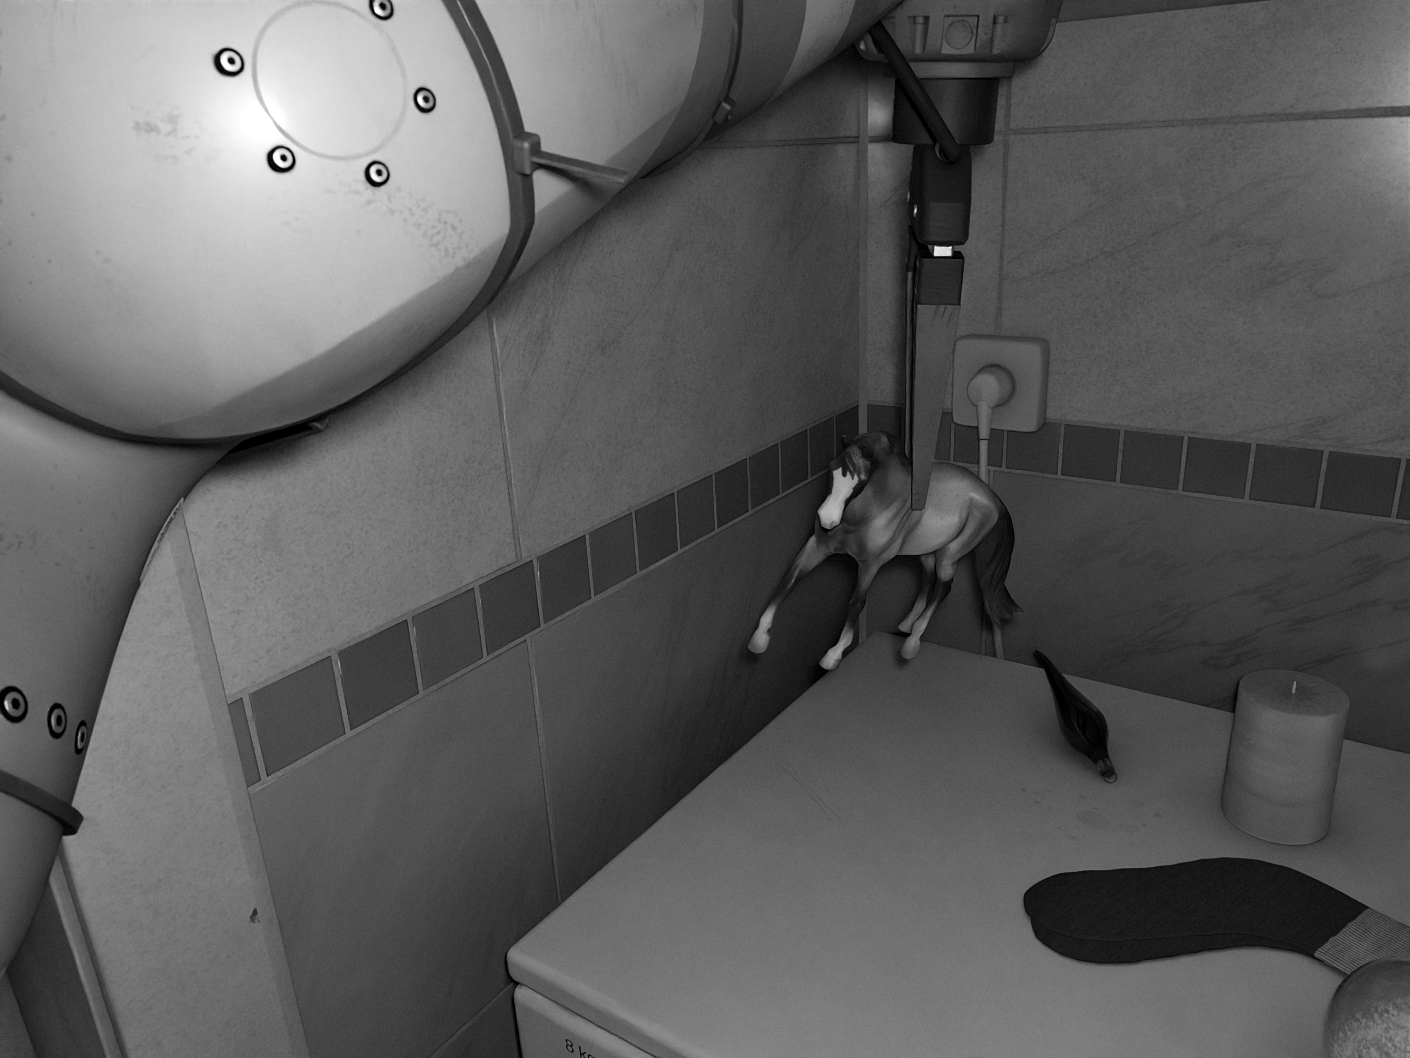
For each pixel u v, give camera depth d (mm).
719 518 871
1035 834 728
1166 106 824
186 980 509
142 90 173
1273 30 769
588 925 663
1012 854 709
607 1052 610
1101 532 960
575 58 223
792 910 667
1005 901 666
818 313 957
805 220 911
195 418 220
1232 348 851
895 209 977
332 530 554
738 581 912
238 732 527
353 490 562
